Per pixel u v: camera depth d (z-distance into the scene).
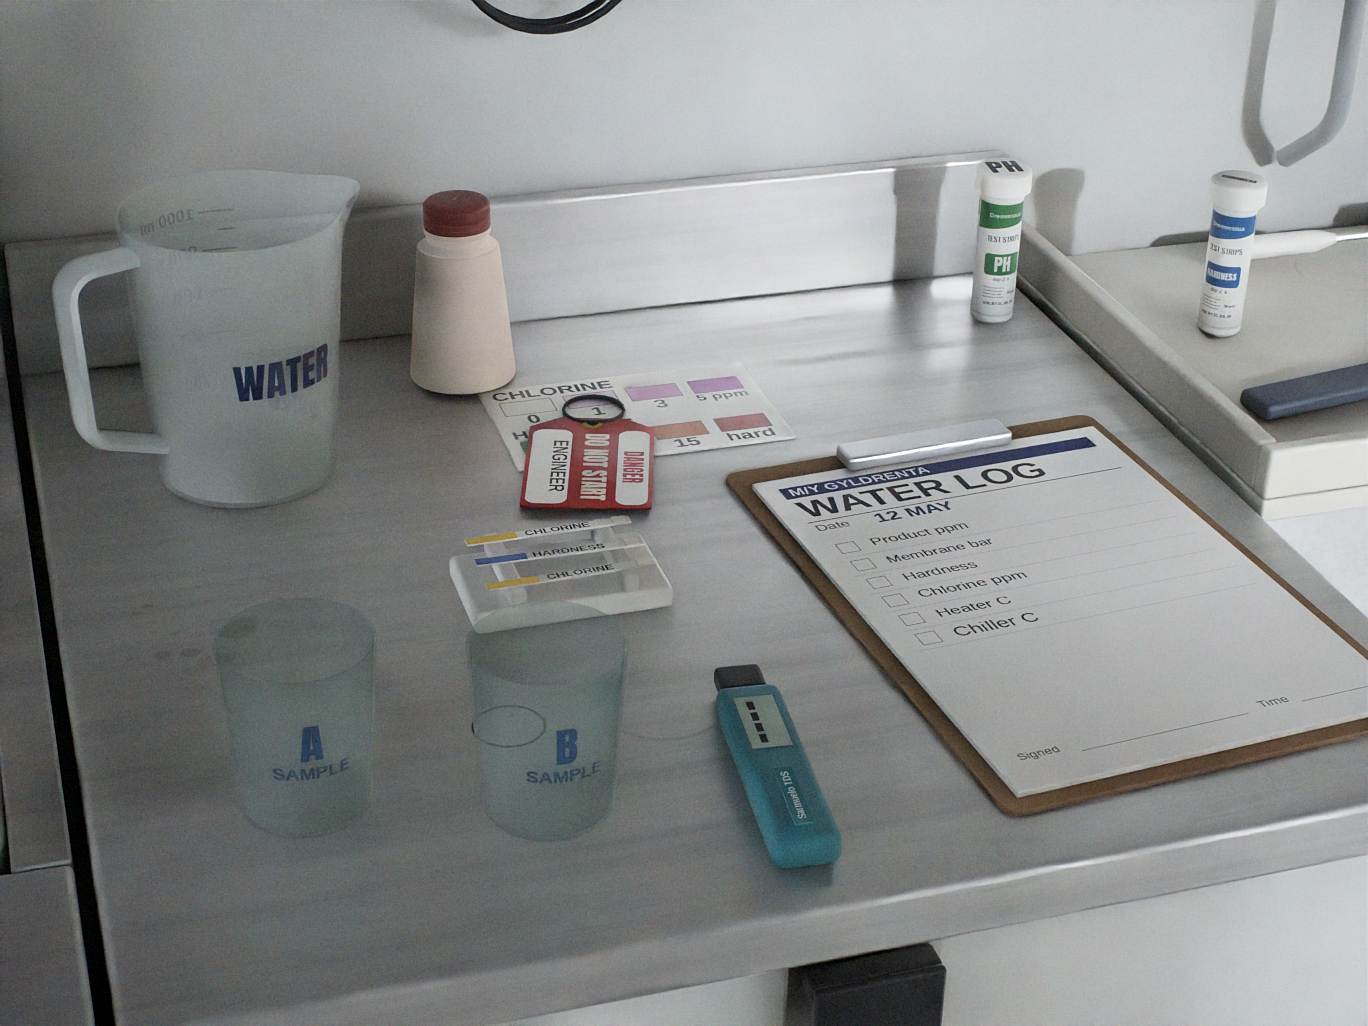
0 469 1.261
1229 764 1.040
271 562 1.181
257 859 0.968
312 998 0.894
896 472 1.267
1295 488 1.263
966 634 1.124
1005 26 1.465
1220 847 1.002
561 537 1.210
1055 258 1.474
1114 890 0.994
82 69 1.302
